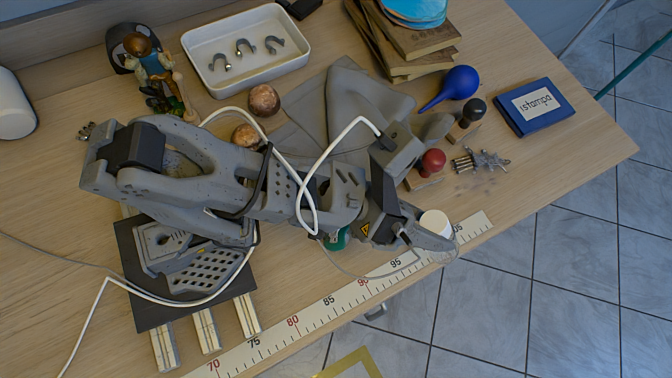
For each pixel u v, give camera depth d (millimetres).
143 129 276
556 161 615
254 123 342
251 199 308
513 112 623
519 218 570
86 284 482
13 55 567
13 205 511
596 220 1560
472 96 649
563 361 1339
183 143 303
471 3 734
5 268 480
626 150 635
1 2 520
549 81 655
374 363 1281
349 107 579
